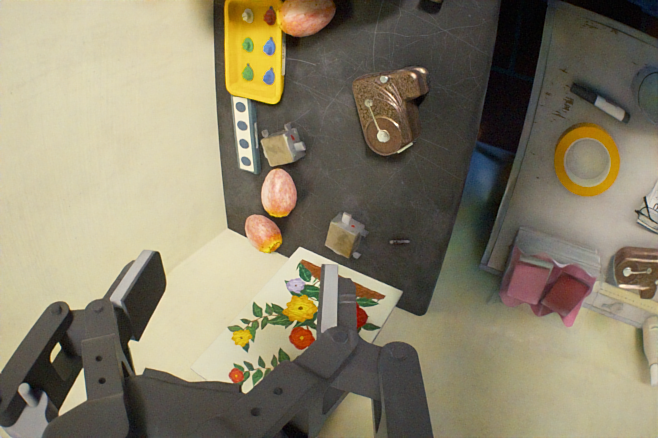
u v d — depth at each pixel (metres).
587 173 0.513
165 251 0.648
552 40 0.456
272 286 0.626
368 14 0.438
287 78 0.544
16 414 0.072
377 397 0.115
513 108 1.127
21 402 0.077
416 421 0.089
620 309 0.560
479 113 0.435
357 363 0.114
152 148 0.553
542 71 0.487
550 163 0.542
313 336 0.553
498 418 0.458
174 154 0.599
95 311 0.115
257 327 0.564
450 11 0.386
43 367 0.093
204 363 0.511
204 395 0.094
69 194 0.438
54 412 0.085
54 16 0.325
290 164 0.618
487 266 0.690
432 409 0.479
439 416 0.468
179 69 0.544
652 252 0.472
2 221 0.345
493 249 0.667
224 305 0.623
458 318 0.625
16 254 0.374
